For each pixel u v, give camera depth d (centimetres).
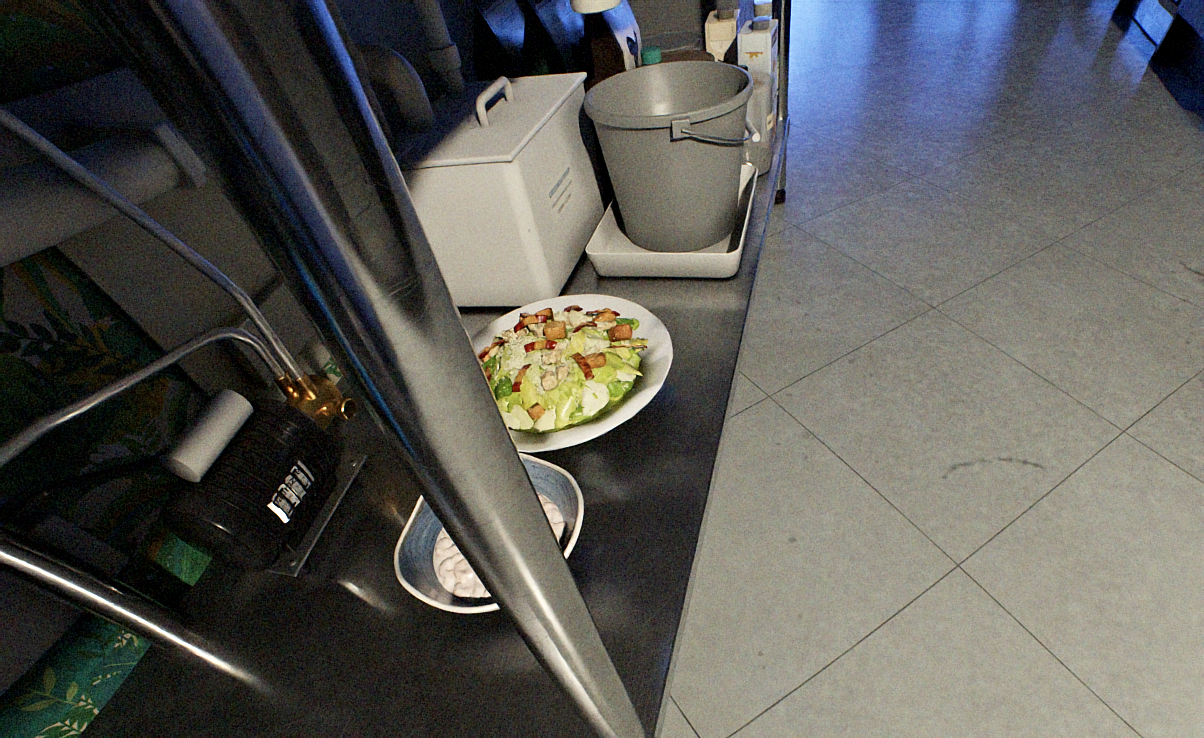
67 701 54.5
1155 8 175.6
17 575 45.0
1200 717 60.5
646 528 60.0
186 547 64.3
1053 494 79.8
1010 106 158.1
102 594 49.9
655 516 60.7
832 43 205.2
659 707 49.5
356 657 54.7
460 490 19.0
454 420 17.1
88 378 53.3
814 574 76.7
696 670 70.9
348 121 11.1
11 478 49.1
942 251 116.8
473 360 17.1
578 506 52.2
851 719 65.5
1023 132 147.5
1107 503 77.9
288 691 53.2
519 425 64.2
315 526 62.5
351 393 78.4
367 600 58.3
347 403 63.6
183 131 10.4
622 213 88.3
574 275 88.8
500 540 21.6
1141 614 68.1
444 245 77.6
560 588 26.1
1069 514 77.6
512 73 95.7
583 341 65.8
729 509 84.0
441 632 55.4
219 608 59.6
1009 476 82.3
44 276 49.9
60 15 50.7
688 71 83.6
